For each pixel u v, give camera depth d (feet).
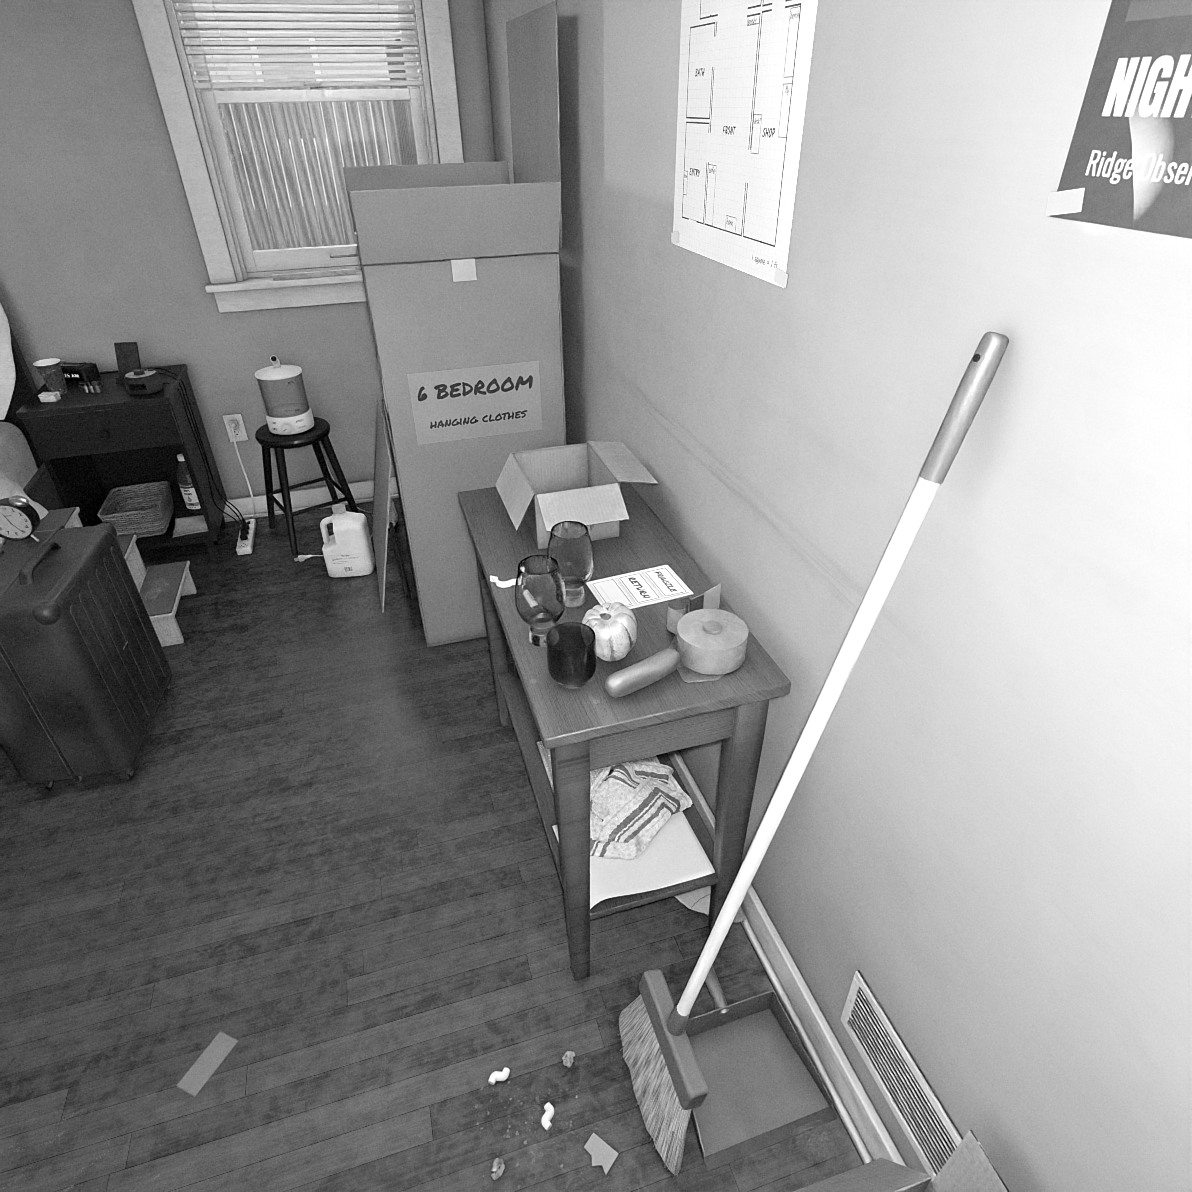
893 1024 3.763
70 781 6.592
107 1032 4.799
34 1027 4.832
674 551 5.090
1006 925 2.843
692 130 4.157
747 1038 4.697
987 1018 3.047
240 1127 4.342
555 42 5.609
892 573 2.726
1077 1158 2.698
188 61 8.085
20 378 8.814
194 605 8.882
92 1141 4.295
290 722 7.178
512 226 6.077
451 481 7.194
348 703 7.392
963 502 2.674
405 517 7.251
